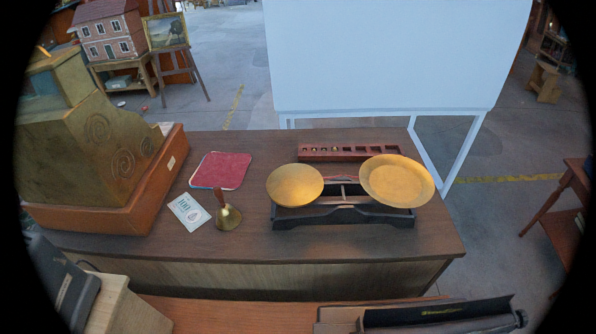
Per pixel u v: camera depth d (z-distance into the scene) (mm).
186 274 717
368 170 675
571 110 2815
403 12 901
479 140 2367
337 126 2607
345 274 697
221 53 4463
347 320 523
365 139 999
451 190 1911
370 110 1196
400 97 1142
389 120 2661
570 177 1148
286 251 653
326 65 1044
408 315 469
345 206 633
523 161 2121
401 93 1129
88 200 602
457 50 990
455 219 1710
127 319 469
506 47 968
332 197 783
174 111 2957
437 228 685
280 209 755
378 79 1085
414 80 1086
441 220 704
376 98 1146
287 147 976
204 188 827
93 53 2851
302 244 666
